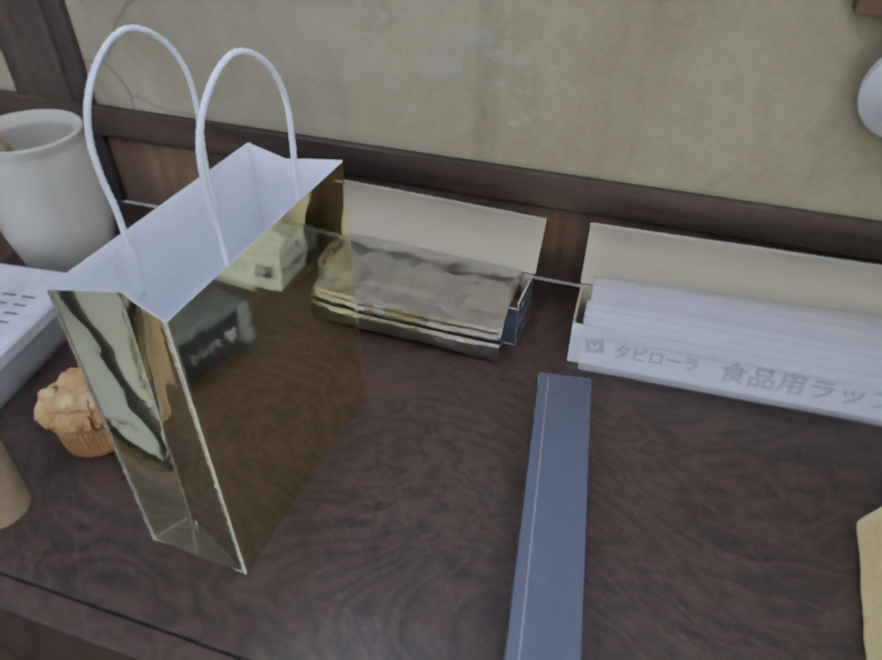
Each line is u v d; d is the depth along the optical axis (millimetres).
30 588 456
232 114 725
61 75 757
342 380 539
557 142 633
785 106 556
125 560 470
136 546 478
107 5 693
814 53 527
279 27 650
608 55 574
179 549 477
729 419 572
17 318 589
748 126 573
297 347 457
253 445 432
